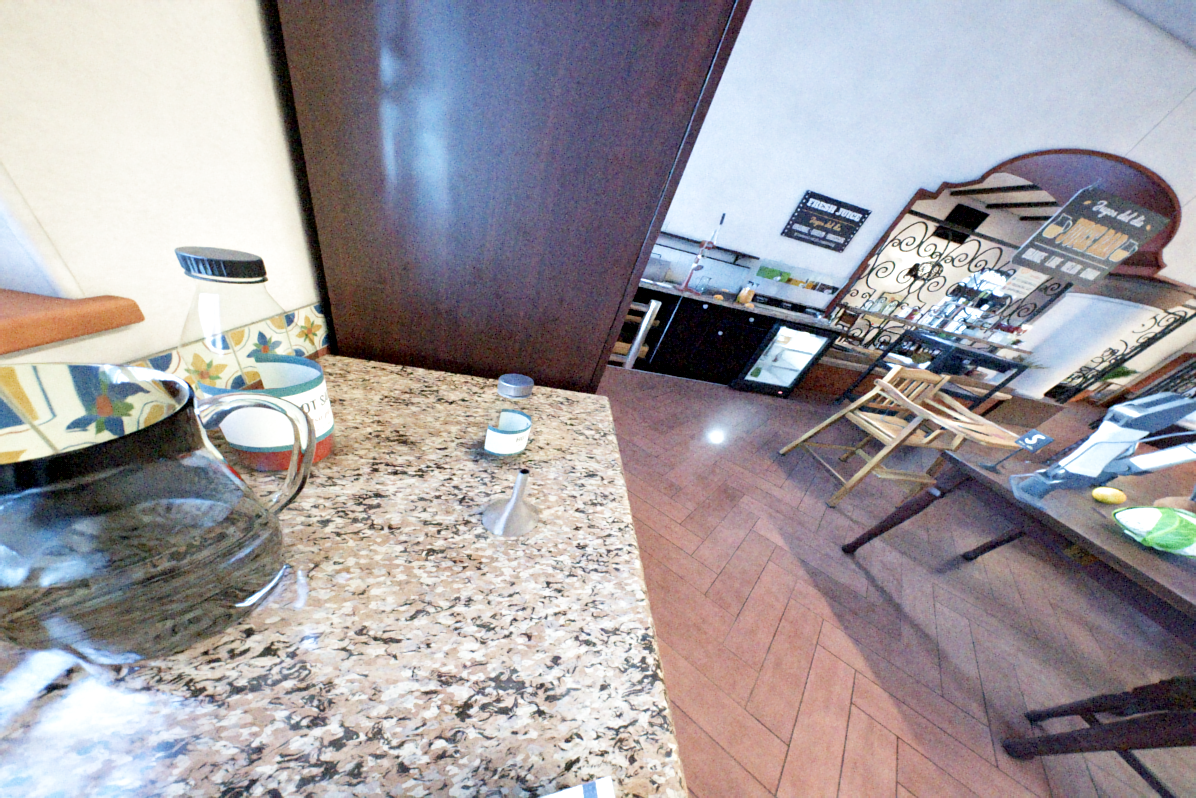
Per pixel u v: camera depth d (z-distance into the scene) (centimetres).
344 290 57.0
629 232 54.6
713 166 257.8
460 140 45.6
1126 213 267.4
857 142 254.9
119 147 29.2
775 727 93.3
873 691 107.9
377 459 41.5
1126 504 122.4
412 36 39.3
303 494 34.9
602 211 52.3
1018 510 111.0
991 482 114.4
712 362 310.3
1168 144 271.5
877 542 174.7
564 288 59.6
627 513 43.2
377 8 37.7
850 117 244.9
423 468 41.9
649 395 273.4
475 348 65.9
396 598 28.4
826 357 358.3
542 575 33.1
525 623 28.9
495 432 41.6
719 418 265.2
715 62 42.7
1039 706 116.3
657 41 41.0
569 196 50.7
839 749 92.2
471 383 63.5
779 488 197.9
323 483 36.7
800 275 318.6
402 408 51.7
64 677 20.4
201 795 17.9
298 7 37.3
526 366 69.4
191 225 36.3
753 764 85.2
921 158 264.8
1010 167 324.9
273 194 45.1
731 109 237.0
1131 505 122.7
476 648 26.5
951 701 110.8
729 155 254.1
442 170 47.5
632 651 28.9
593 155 47.7
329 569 29.2
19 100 23.7
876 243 304.4
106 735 18.9
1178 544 89.9
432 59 40.6
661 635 108.1
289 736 20.4
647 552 135.5
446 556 32.6
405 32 39.0
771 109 238.6
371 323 61.1
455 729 22.3
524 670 26.0
